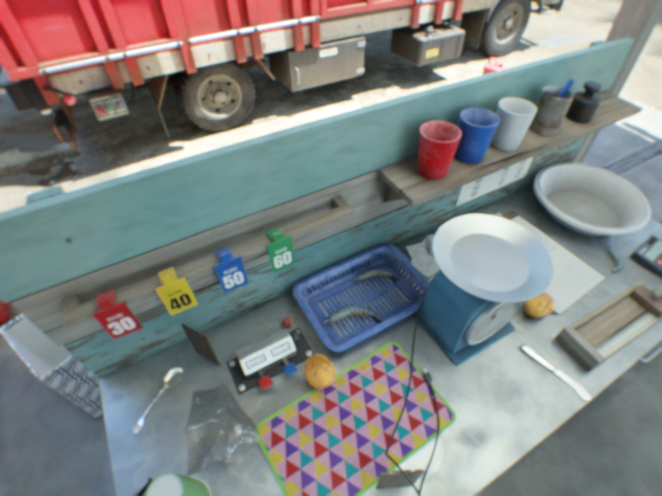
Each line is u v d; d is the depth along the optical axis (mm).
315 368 764
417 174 827
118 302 629
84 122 3219
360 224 938
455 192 1066
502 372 826
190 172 611
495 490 1360
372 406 772
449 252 761
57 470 1392
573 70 976
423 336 888
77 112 3347
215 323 895
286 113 3310
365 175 830
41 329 654
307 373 771
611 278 1008
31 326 1460
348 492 666
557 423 750
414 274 957
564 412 765
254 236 777
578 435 1489
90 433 1488
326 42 3020
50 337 675
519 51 4403
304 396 786
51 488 1350
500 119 848
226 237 740
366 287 983
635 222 1072
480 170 839
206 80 2761
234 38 2582
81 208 555
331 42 3020
